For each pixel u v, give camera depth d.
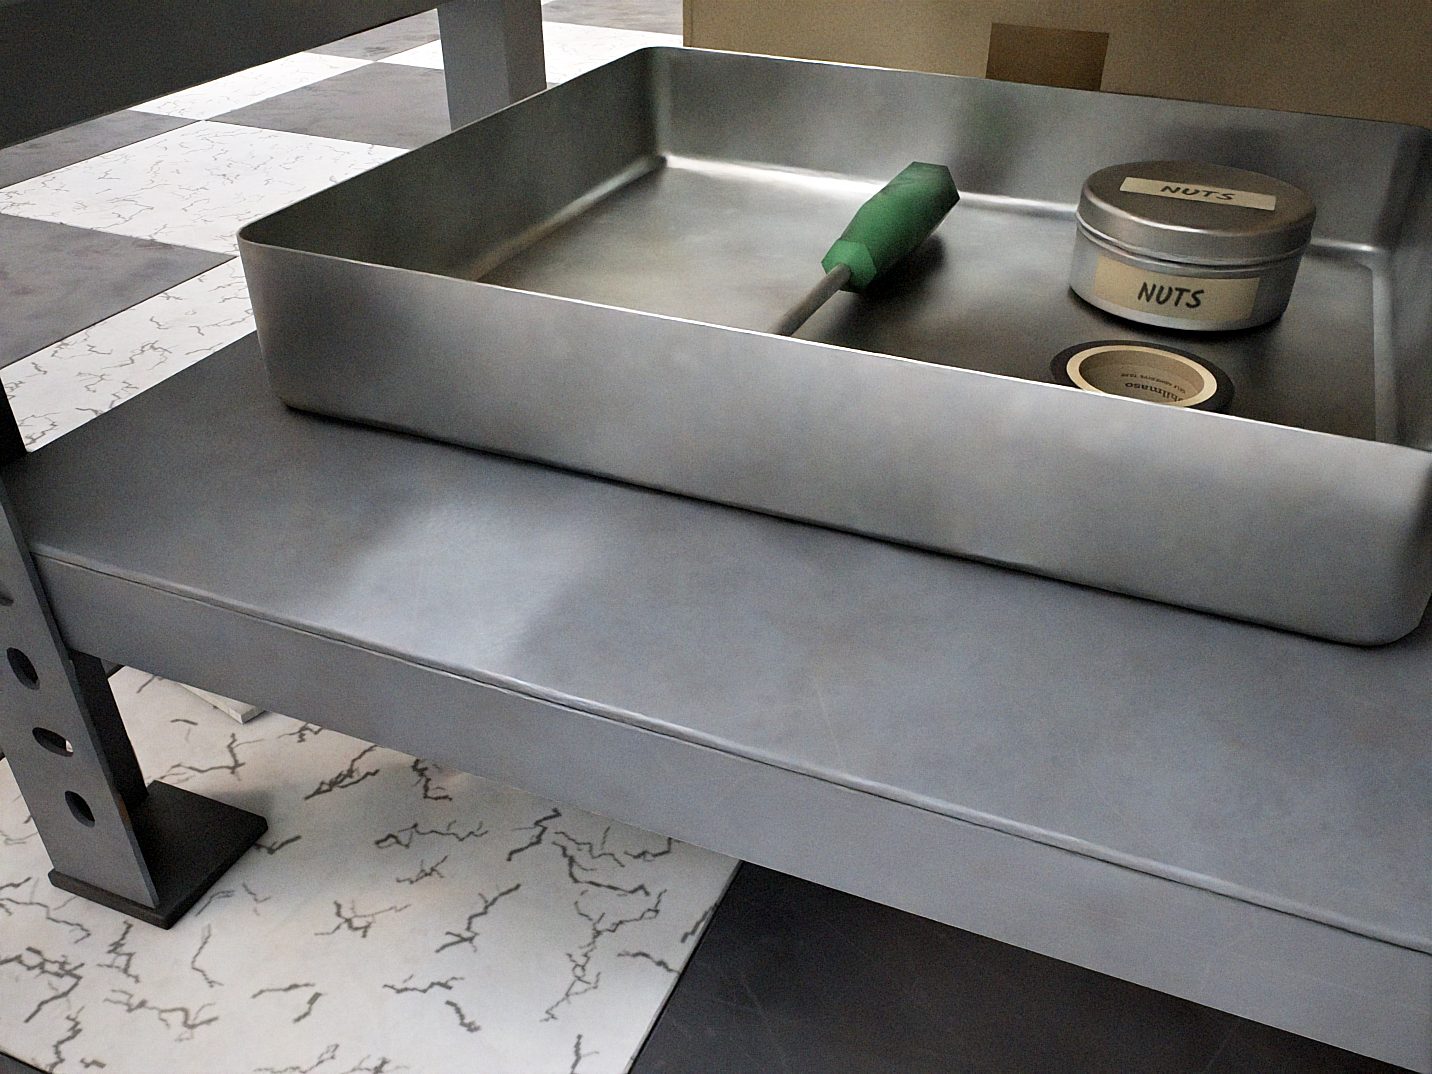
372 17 0.552
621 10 1.510
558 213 0.482
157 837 0.390
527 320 0.302
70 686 0.318
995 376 0.264
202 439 0.339
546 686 0.255
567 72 1.247
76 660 0.364
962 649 0.267
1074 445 0.266
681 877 0.388
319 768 0.425
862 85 0.499
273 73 1.226
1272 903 0.213
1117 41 0.507
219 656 0.291
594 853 0.395
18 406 0.640
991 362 0.382
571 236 0.468
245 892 0.380
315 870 0.388
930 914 0.246
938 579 0.289
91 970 0.356
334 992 0.351
